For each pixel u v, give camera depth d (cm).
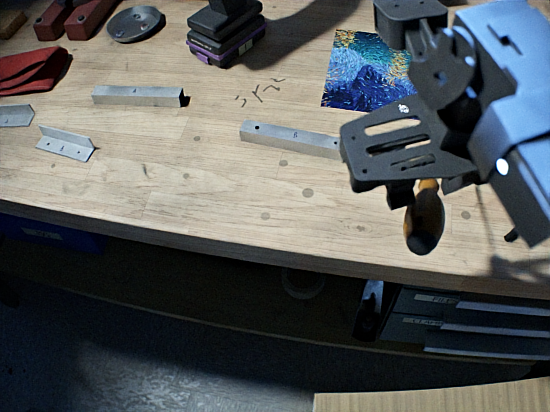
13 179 59.8
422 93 28.1
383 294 96.5
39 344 135.4
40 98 68.7
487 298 64.9
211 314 120.5
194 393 129.6
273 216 56.5
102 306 143.9
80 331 138.8
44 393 126.4
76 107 67.2
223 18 67.1
